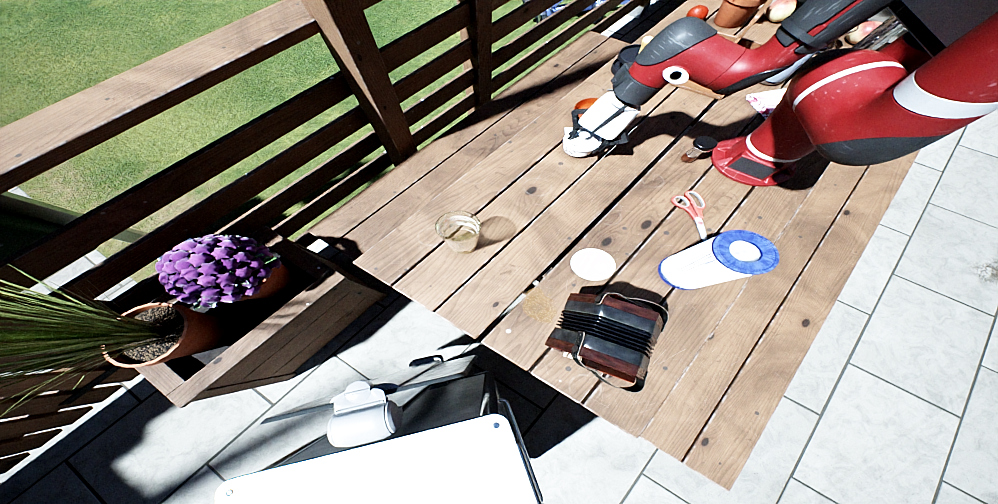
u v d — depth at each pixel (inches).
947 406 49.97
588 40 63.42
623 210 32.88
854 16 17.39
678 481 46.10
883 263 60.29
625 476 46.42
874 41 39.48
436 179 49.12
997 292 57.73
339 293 43.33
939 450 47.48
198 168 34.52
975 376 51.79
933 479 45.98
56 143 24.06
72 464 47.58
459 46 50.25
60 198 68.09
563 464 47.10
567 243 31.32
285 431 49.19
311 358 53.76
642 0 89.29
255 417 50.05
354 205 47.21
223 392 38.95
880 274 59.35
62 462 47.71
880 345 53.95
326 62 86.48
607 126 29.94
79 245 31.51
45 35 92.59
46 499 45.77
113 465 47.48
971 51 14.36
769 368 37.16
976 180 68.24
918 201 66.11
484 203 33.38
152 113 26.74
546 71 59.57
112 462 47.65
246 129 35.28
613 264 30.24
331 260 59.26
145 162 72.12
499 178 34.74
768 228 31.85
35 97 81.49
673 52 22.42
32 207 42.71
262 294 36.72
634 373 20.63
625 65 26.49
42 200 67.91
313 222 65.08
